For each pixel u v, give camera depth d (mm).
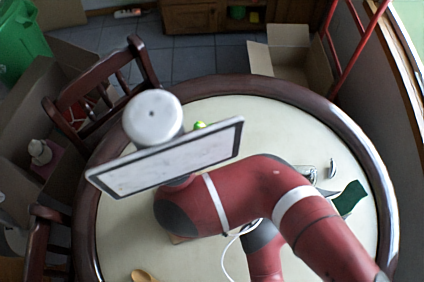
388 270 824
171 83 2046
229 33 2238
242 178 599
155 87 1328
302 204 505
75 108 1779
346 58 1743
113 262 879
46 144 1625
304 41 1640
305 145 1053
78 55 1445
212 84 1114
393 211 911
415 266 1014
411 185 1115
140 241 912
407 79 1097
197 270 877
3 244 1540
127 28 2271
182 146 458
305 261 457
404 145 1177
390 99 1280
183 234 593
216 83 1115
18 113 1501
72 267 1020
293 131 1076
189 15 1950
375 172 976
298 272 872
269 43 1633
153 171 501
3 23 1405
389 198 931
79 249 856
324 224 452
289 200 526
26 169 1738
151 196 975
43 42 1948
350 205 844
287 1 1861
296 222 487
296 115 1103
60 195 1435
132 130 389
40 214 844
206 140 473
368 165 992
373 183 972
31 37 1744
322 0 1827
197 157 521
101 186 472
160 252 899
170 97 411
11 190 1313
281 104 1121
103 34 2251
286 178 573
